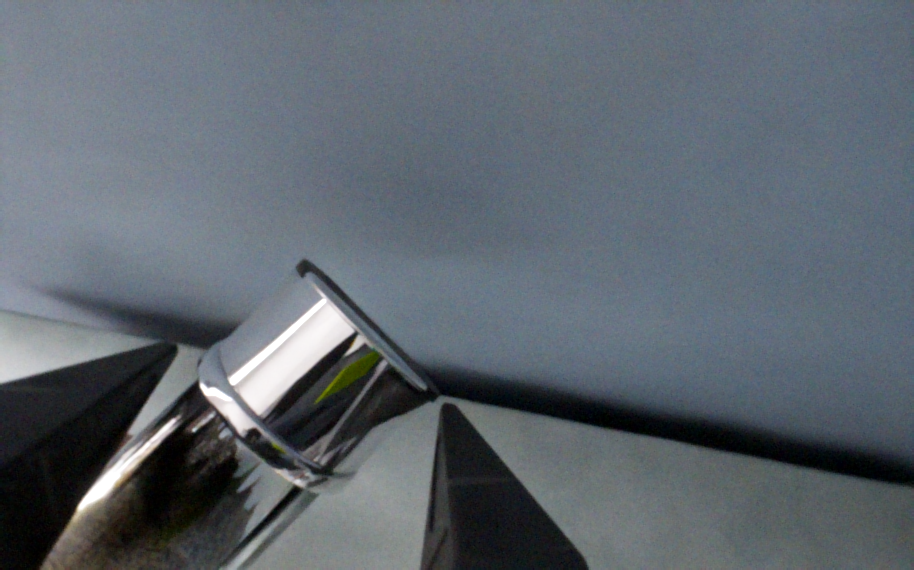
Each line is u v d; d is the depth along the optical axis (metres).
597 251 0.148
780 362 0.201
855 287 0.140
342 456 0.106
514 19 0.084
